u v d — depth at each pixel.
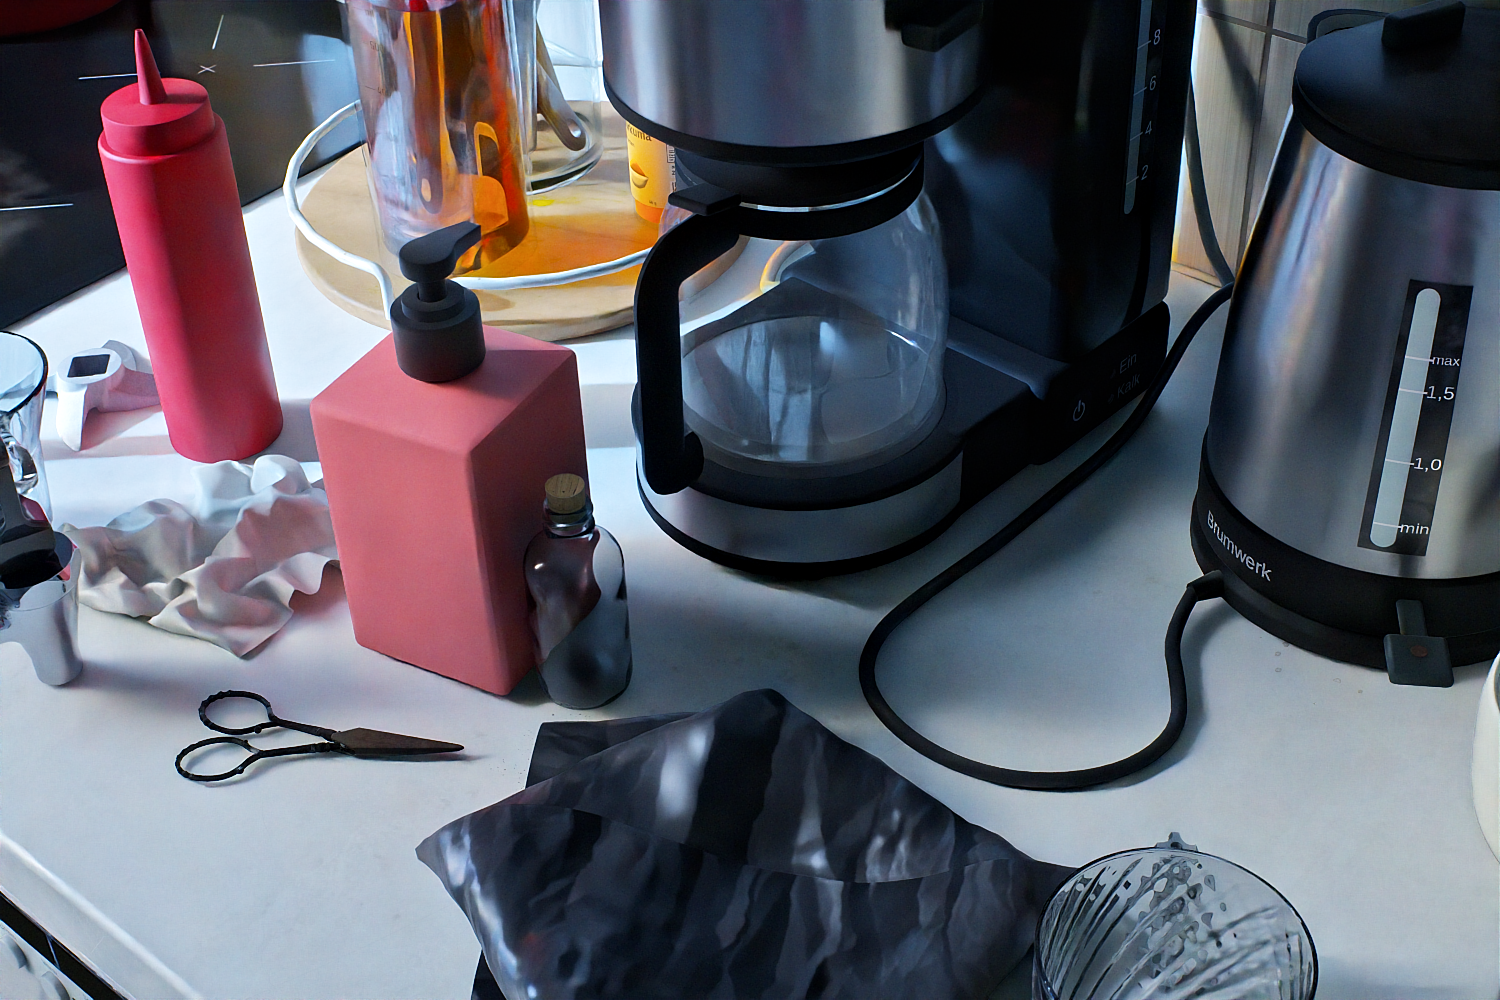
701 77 0.754
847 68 0.744
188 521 0.917
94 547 0.899
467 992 0.725
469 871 0.727
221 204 0.910
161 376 0.957
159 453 0.989
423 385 0.789
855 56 0.742
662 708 0.836
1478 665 0.837
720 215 0.808
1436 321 0.744
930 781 0.798
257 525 0.919
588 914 0.707
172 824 0.794
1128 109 0.864
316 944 0.744
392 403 0.787
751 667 0.853
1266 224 0.794
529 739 0.824
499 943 0.695
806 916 0.740
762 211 0.811
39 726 0.841
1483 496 0.781
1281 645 0.851
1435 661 0.780
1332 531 0.806
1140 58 0.853
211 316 0.932
